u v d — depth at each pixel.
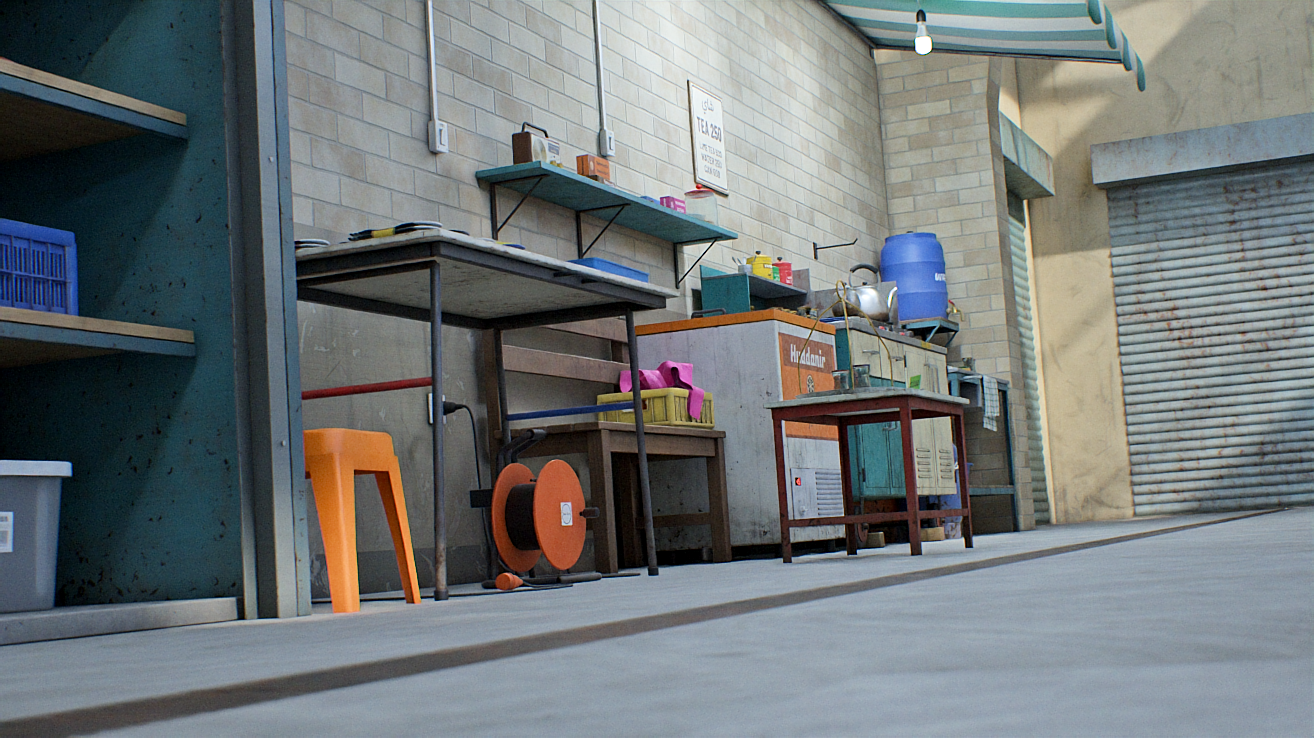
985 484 9.132
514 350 5.122
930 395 4.877
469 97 5.215
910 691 0.931
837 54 8.859
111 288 3.172
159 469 3.100
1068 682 0.919
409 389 4.736
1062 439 12.941
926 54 9.414
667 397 5.457
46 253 2.905
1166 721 0.724
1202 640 1.157
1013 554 4.025
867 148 9.196
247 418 2.975
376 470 3.198
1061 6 7.926
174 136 3.073
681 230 6.313
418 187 4.887
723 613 2.071
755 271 6.933
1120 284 12.826
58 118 2.992
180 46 3.142
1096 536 5.781
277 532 2.909
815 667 1.160
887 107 9.486
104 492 3.149
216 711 1.123
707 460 5.722
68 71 3.250
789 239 7.851
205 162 3.101
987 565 3.310
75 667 1.758
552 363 5.342
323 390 3.539
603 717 0.922
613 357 5.887
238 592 3.011
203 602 2.864
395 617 2.615
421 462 4.755
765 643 1.443
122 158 3.182
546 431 4.959
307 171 4.389
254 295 2.998
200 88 3.117
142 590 3.099
